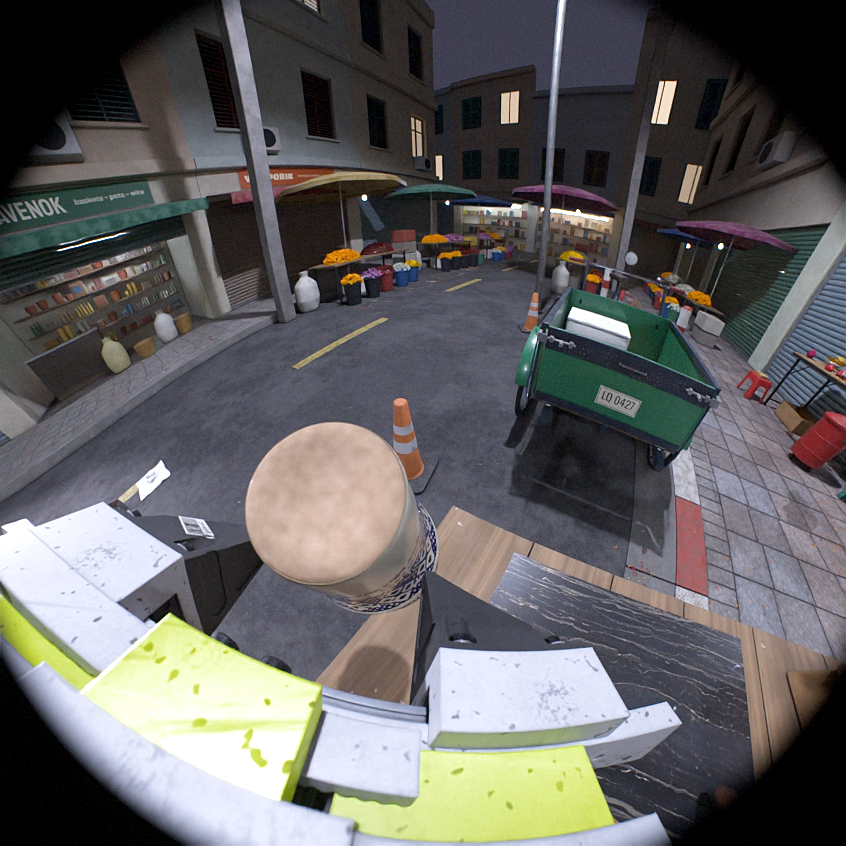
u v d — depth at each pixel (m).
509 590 0.308
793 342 1.852
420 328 2.949
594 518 1.162
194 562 0.051
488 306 3.583
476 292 4.201
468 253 6.112
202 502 1.255
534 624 0.268
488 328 2.929
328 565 0.068
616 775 0.117
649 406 0.885
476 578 0.327
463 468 1.461
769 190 2.058
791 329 1.874
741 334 3.080
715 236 3.186
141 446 1.626
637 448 1.490
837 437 0.847
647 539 1.019
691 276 5.654
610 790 0.109
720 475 1.226
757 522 0.914
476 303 3.689
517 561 0.339
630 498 1.218
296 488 0.085
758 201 2.352
